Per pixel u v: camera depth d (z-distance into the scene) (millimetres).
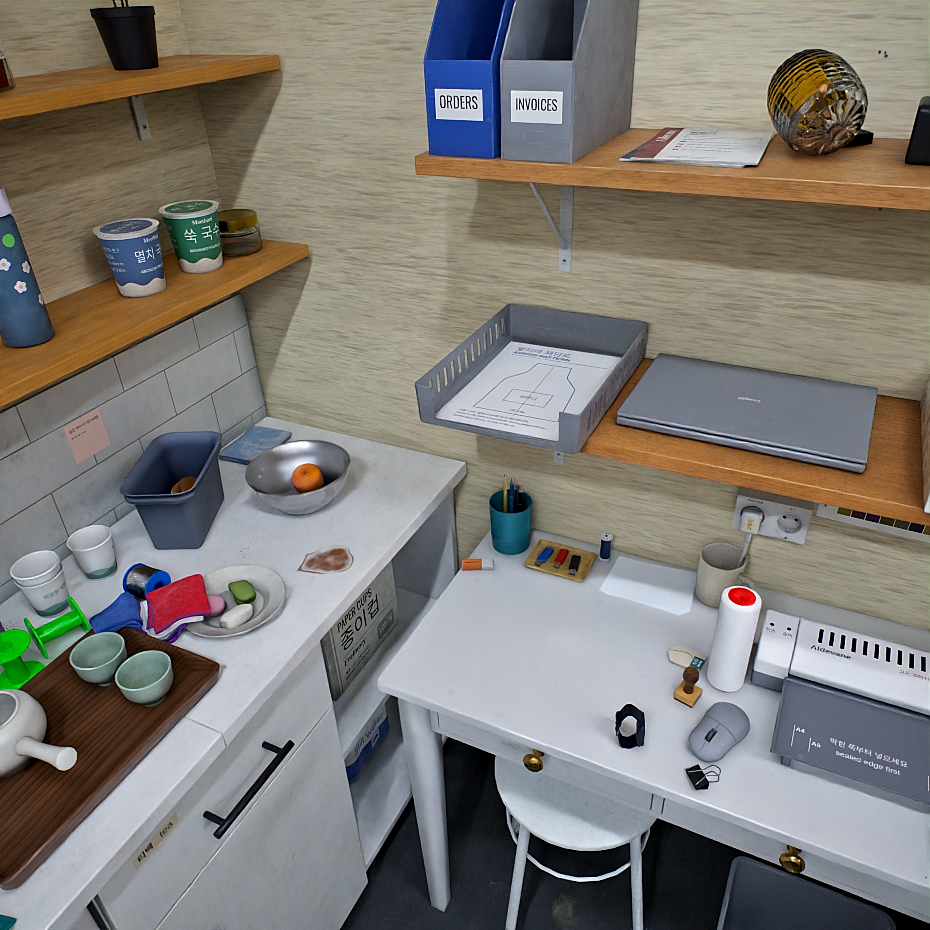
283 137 1410
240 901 1213
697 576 1407
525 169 963
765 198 859
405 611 1814
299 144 1402
